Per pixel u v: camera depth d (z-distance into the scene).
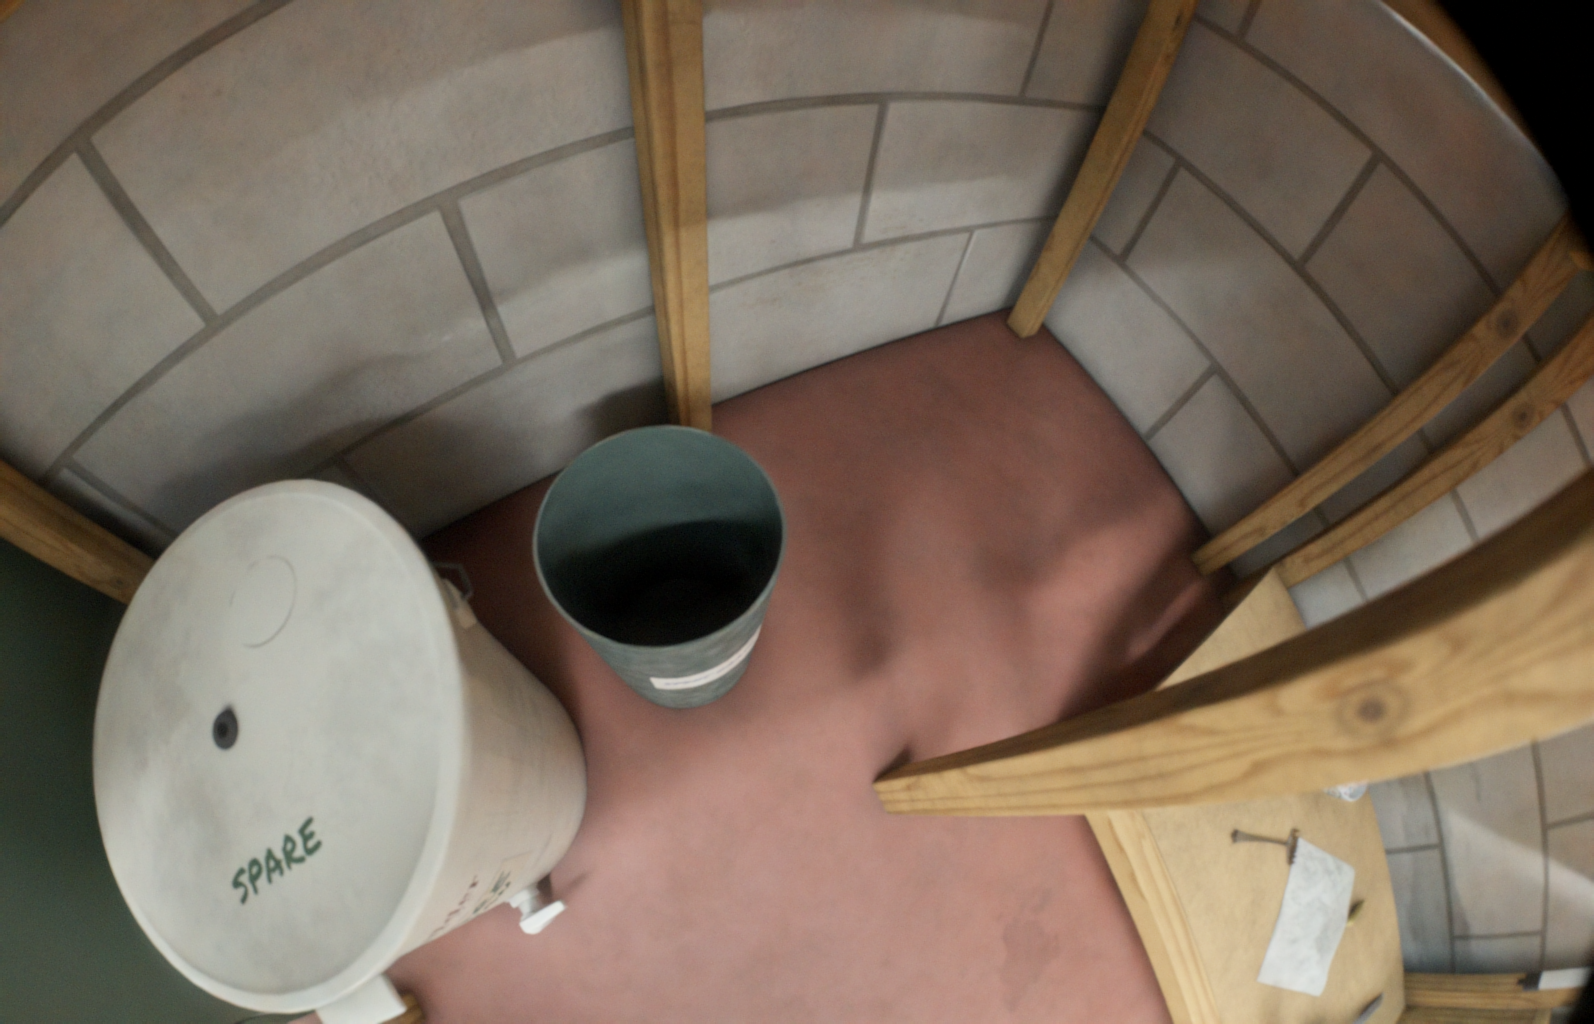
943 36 0.357
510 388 0.603
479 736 0.311
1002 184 0.596
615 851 0.624
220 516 0.318
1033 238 0.732
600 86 0.330
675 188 0.391
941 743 0.659
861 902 0.600
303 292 0.362
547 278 0.494
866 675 0.688
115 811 0.247
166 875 0.236
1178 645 0.690
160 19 0.095
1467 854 0.274
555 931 0.592
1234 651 0.543
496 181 0.376
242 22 0.141
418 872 0.245
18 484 0.245
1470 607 0.051
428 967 0.571
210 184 0.230
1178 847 0.472
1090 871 0.595
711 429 0.744
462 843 0.278
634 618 0.713
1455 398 0.235
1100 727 0.239
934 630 0.706
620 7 0.267
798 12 0.311
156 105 0.148
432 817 0.255
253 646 0.287
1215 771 0.159
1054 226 0.671
